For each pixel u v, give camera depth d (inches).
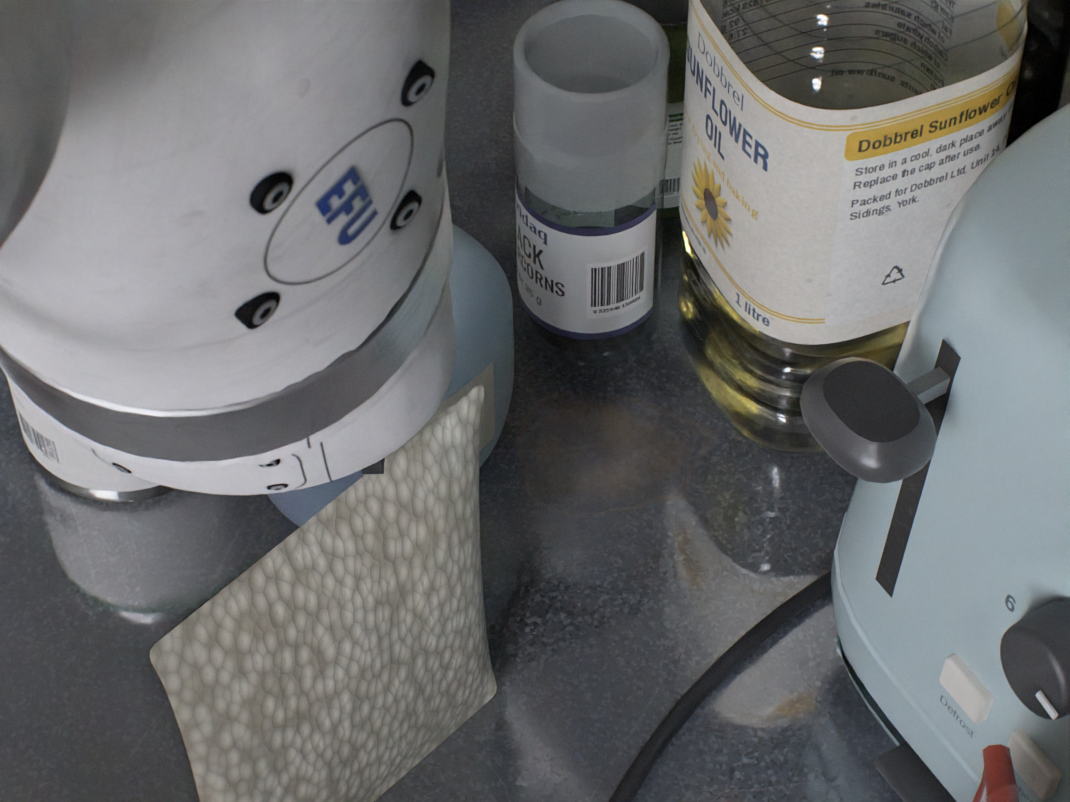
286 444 14.94
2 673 27.68
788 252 26.58
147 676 27.65
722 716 27.27
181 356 13.39
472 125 33.11
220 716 22.64
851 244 26.43
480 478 29.38
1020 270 21.31
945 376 22.20
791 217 26.15
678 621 28.07
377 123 12.56
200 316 12.91
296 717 23.54
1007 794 20.65
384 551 23.16
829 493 29.20
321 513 22.28
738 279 27.57
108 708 27.38
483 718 27.28
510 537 28.84
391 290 14.19
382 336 14.55
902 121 25.16
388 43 12.30
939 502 23.07
